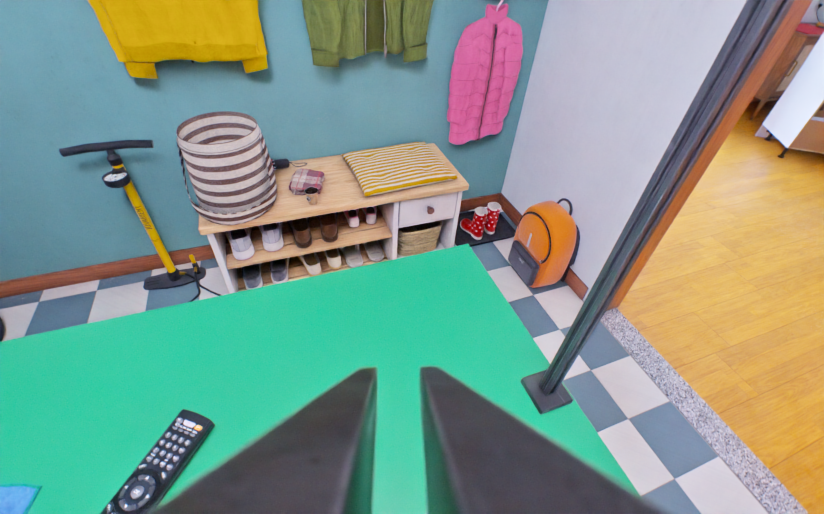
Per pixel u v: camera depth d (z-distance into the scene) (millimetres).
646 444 1297
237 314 698
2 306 1556
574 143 1629
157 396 578
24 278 1567
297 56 1407
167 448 507
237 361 629
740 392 1463
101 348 632
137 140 1307
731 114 1127
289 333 675
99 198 1481
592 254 1658
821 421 1394
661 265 1974
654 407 1399
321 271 1714
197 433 523
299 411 77
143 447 526
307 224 1603
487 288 781
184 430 525
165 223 1639
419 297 753
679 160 331
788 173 2799
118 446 525
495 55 1588
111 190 1477
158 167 1484
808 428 1372
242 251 1463
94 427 541
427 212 1592
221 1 1150
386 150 1682
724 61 286
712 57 1076
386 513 485
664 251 2058
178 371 610
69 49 1174
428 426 87
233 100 1425
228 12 1172
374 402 105
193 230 1706
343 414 75
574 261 1719
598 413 1369
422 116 1745
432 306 739
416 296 755
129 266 1695
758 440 1330
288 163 1574
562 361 544
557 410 599
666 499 1178
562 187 1752
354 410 77
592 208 1606
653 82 1250
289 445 60
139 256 1695
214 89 1380
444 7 1477
